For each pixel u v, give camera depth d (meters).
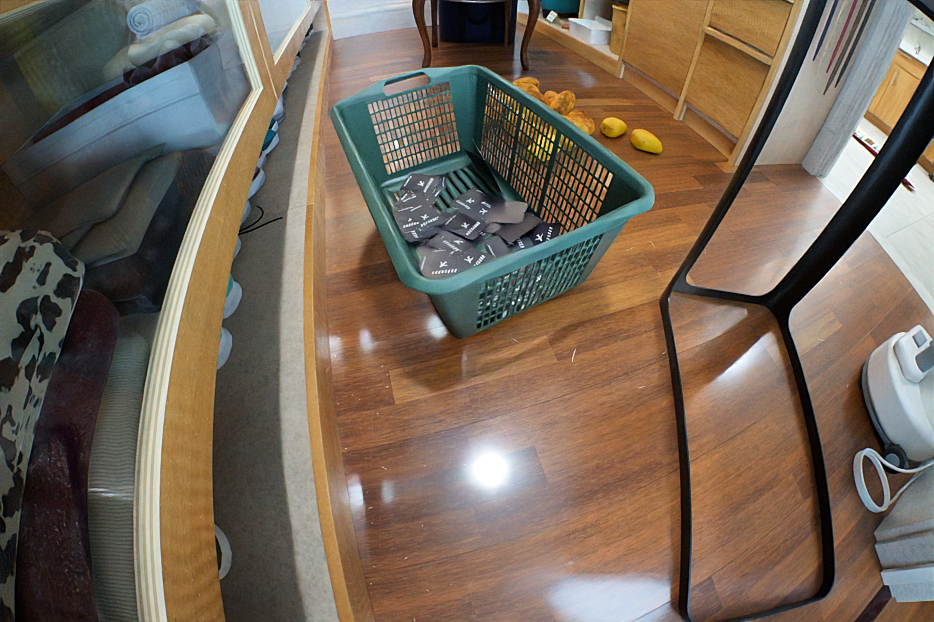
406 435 0.508
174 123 0.304
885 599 0.221
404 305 0.649
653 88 1.243
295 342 0.507
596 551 0.397
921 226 0.888
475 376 0.565
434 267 0.680
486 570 0.391
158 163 0.254
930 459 0.327
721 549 0.371
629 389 0.542
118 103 0.254
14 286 0.090
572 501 0.443
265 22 0.539
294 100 1.075
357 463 0.481
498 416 0.524
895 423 0.366
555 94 1.073
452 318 0.500
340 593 0.308
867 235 0.803
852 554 0.301
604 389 0.544
